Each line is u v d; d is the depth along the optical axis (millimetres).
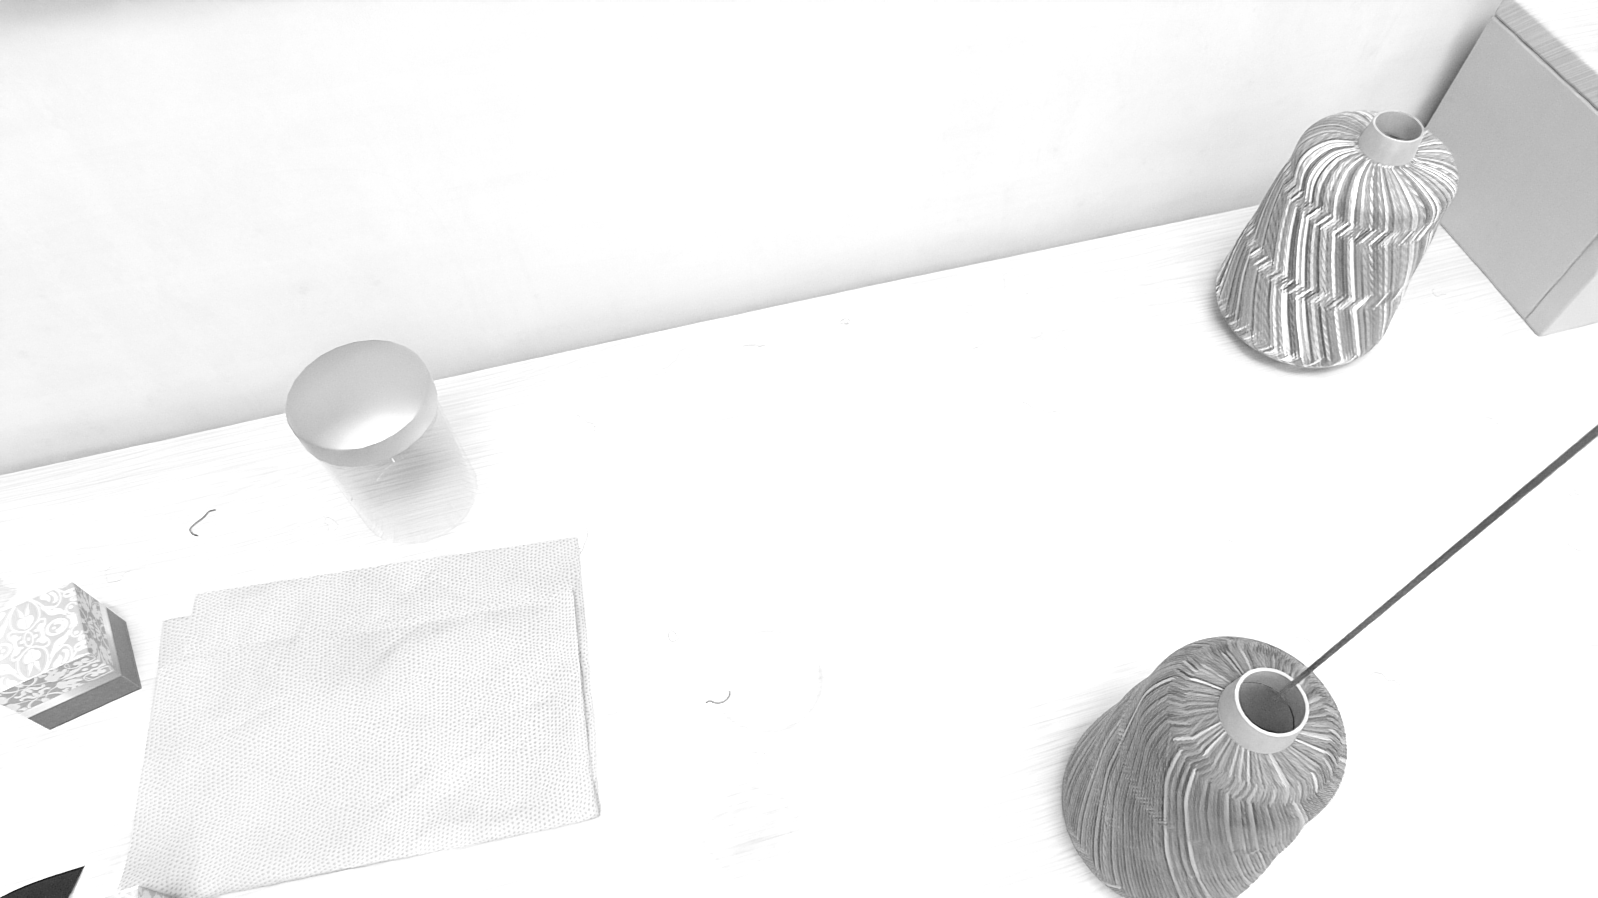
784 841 543
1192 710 420
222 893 520
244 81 522
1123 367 716
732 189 672
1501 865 537
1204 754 411
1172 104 720
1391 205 591
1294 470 670
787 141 653
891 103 651
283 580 622
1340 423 691
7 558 631
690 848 540
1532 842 543
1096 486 663
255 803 547
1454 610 616
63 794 553
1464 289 758
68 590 561
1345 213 602
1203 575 629
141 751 566
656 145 627
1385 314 663
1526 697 587
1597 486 665
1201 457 676
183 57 503
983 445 680
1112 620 612
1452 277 765
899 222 741
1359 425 690
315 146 562
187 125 532
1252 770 407
